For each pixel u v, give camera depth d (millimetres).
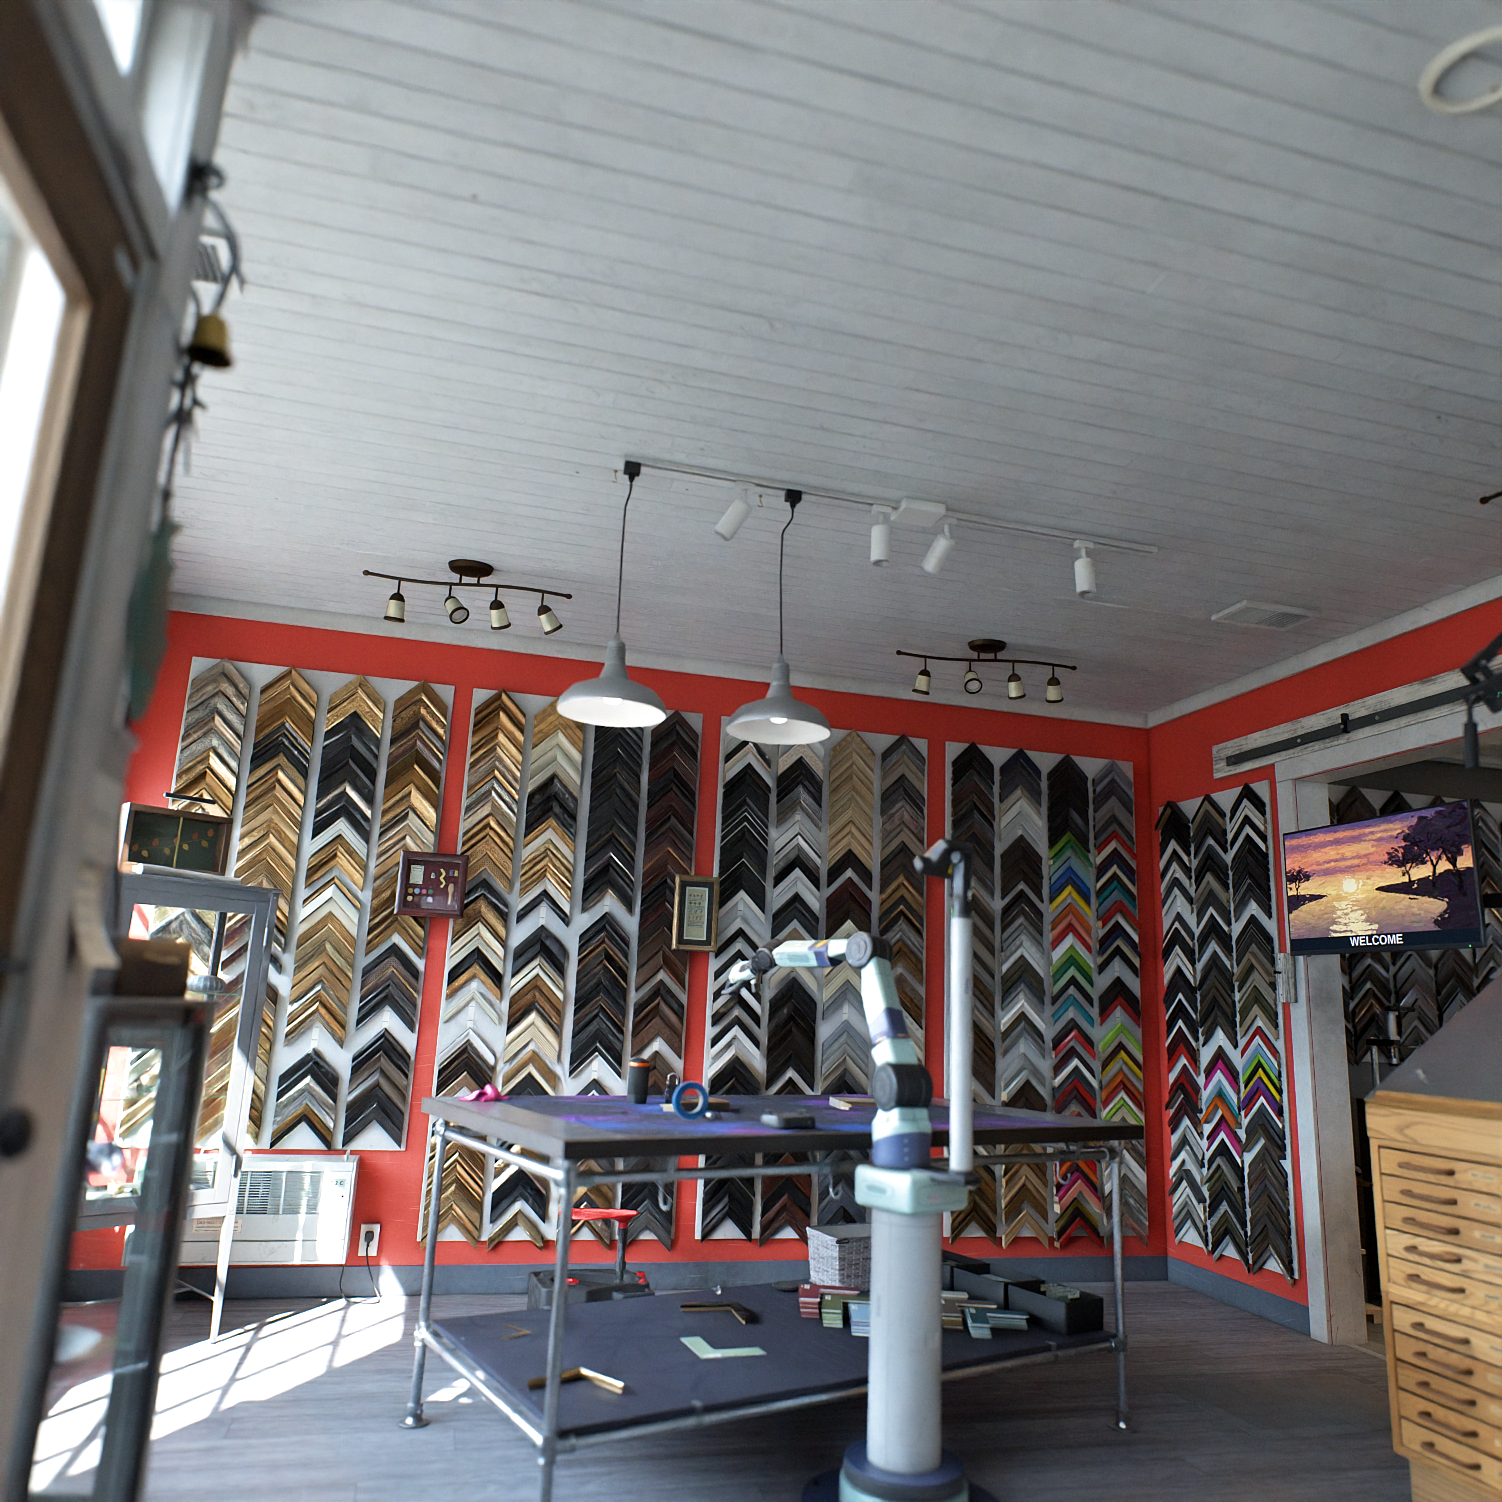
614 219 2295
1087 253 2333
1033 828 5436
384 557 4139
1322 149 2030
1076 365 2729
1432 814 3796
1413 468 3153
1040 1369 3772
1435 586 3967
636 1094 3333
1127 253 2325
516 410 3061
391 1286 4319
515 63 1920
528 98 1994
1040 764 5542
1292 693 4781
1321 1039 4488
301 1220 4113
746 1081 4807
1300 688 4738
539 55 1902
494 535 3897
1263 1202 4601
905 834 5250
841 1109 3467
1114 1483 2865
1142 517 3539
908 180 2150
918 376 2810
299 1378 3359
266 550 4126
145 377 1499
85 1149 1701
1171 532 3631
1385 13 1750
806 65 1899
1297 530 3579
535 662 4978
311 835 4569
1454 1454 2646
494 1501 2602
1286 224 2222
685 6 1797
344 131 2092
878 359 2742
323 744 4633
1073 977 5331
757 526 3729
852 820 5196
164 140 1568
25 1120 1204
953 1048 2667
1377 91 1899
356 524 3860
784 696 3229
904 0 1768
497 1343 2938
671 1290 4588
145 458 1532
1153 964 5496
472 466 3397
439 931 4637
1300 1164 4449
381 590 4482
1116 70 1882
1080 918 5405
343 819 4593
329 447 3318
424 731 4757
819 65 1902
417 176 2200
